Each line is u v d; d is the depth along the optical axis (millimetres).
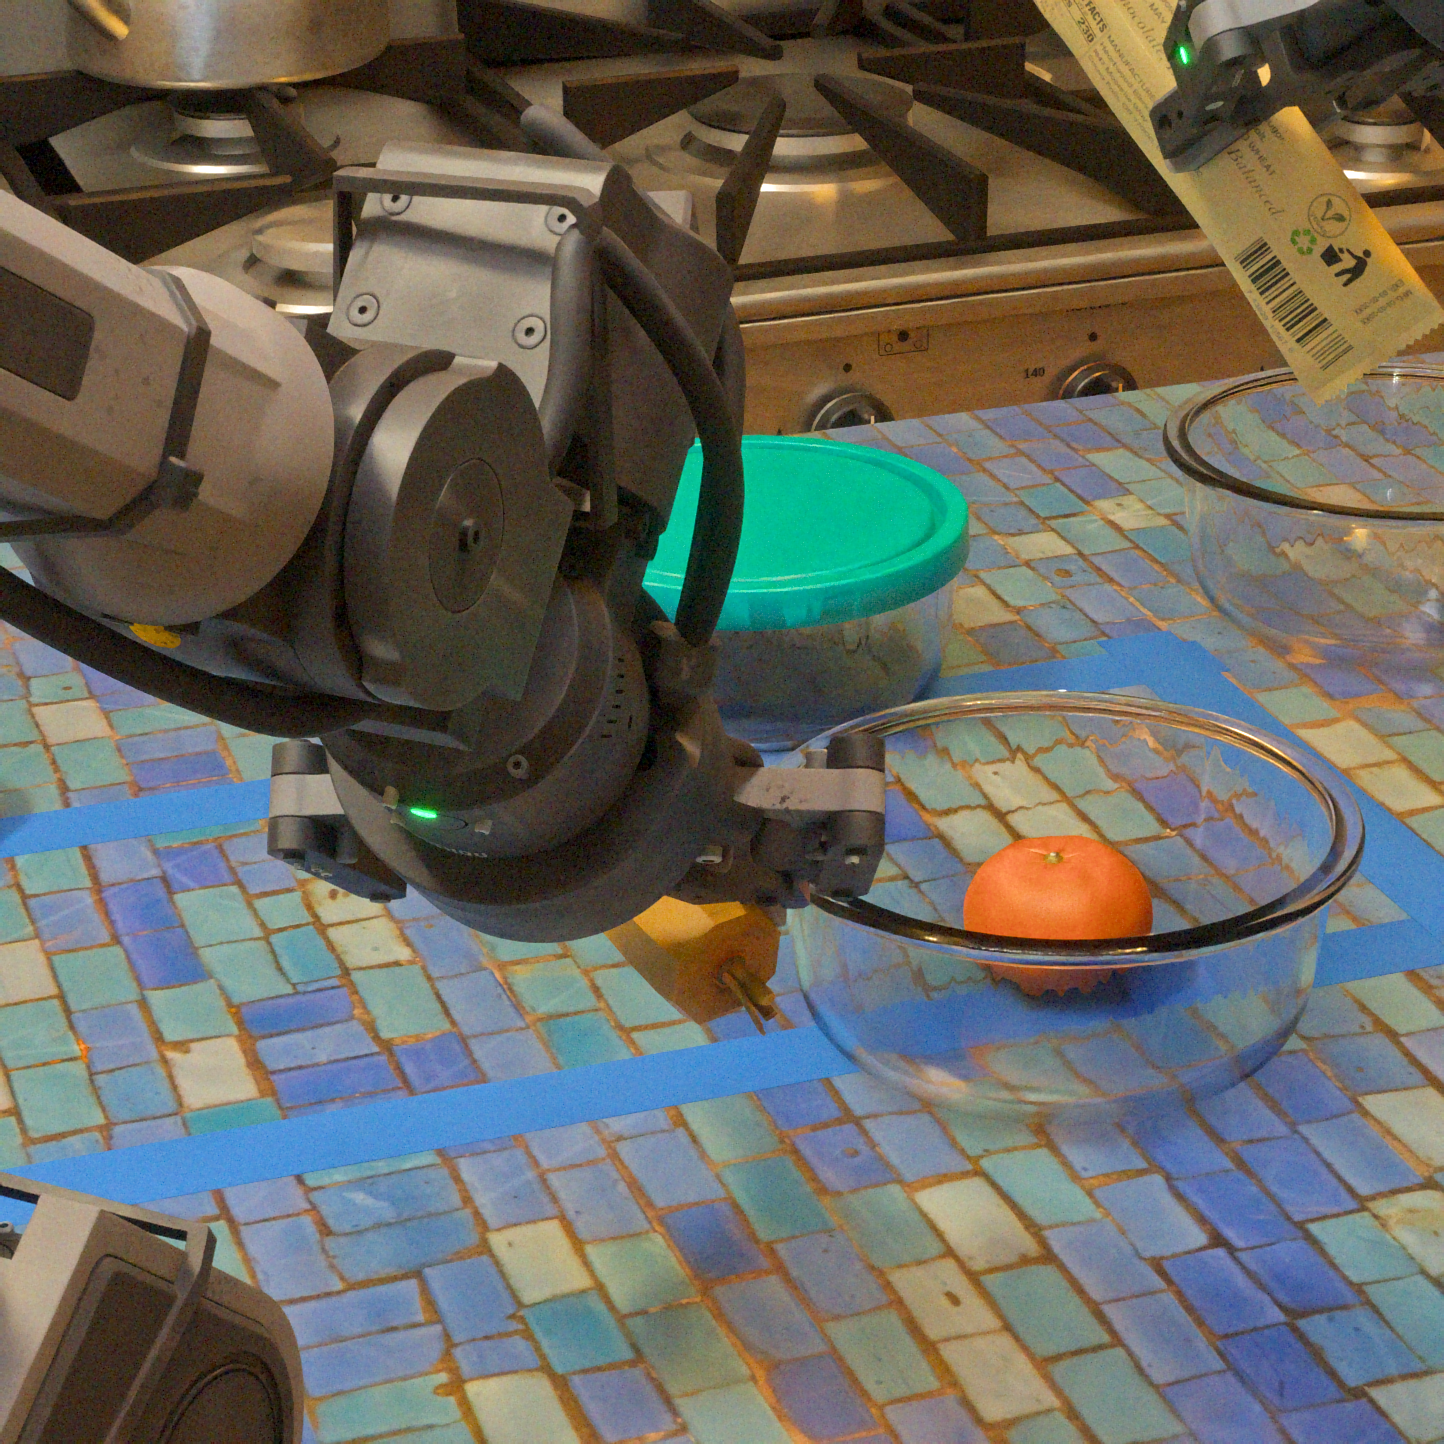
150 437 505
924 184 1775
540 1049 997
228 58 1873
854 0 2145
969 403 1732
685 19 2097
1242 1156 939
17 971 1043
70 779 1166
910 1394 842
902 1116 960
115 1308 499
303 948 1054
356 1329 870
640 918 825
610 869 688
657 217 650
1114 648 1254
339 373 564
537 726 636
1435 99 1853
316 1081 982
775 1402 840
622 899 710
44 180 1920
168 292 512
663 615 699
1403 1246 898
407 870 693
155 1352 509
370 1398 843
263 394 531
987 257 1712
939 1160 939
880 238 1796
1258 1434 825
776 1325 869
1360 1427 827
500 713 638
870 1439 826
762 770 753
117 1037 1006
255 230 1745
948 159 1744
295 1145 950
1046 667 1240
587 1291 884
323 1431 831
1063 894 995
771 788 753
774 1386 846
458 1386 847
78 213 1697
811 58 2150
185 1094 976
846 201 1859
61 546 532
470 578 579
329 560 554
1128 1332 864
